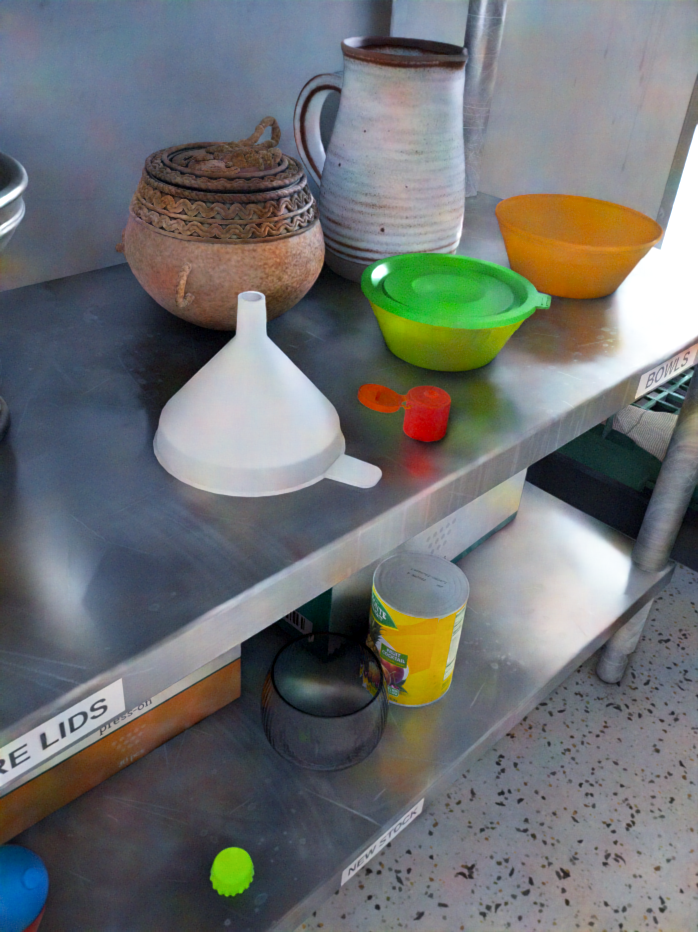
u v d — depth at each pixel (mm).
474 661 732
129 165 667
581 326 605
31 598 340
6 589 343
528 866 759
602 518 1011
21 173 380
